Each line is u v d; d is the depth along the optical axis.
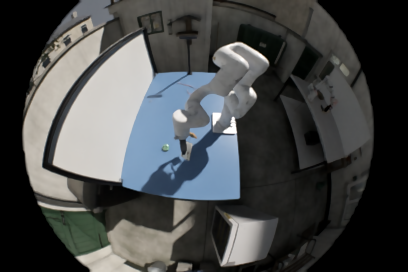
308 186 1.299
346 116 0.630
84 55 0.598
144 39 0.744
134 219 1.152
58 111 0.159
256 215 0.744
